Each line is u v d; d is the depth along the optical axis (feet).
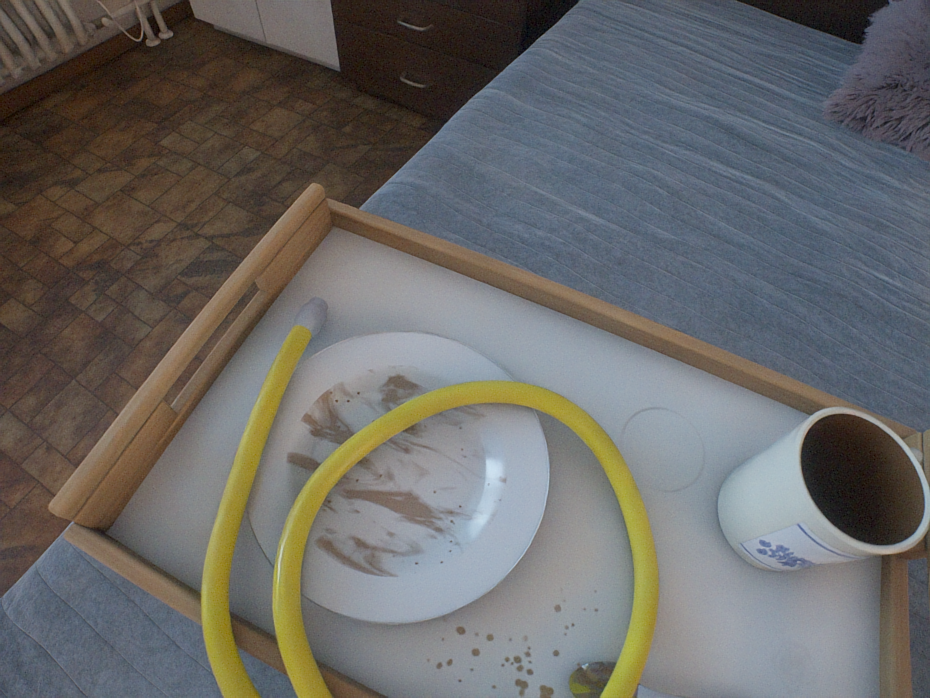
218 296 1.099
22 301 3.980
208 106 5.379
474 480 1.080
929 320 2.243
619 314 1.253
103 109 5.298
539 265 2.259
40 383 3.624
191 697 1.385
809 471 1.060
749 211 2.539
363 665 0.901
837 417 0.891
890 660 0.923
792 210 2.577
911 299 2.290
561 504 1.080
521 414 1.117
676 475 1.125
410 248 1.365
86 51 5.530
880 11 3.490
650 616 0.922
